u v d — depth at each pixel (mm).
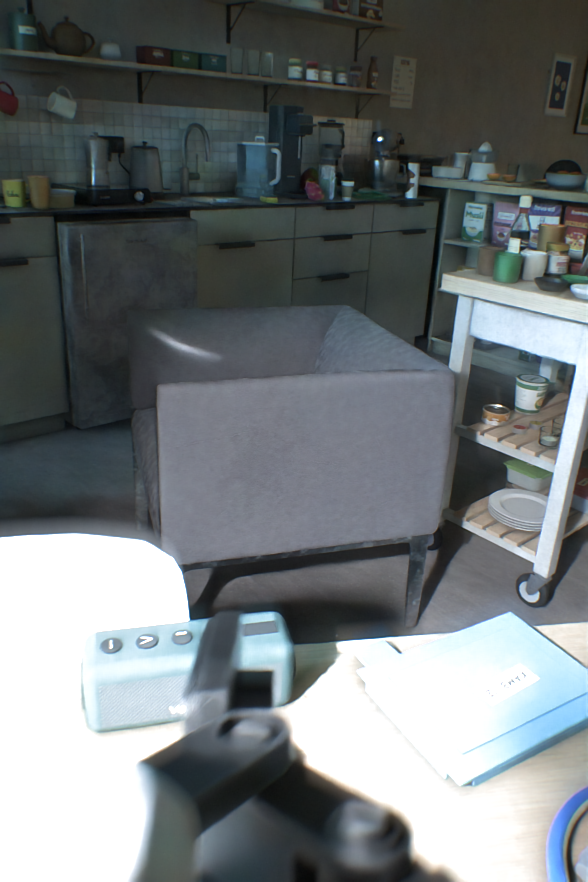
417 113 4532
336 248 3644
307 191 3497
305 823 90
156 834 70
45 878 61
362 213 3685
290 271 3489
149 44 3253
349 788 98
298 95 3885
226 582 2058
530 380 2105
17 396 2772
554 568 1948
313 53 3861
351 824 87
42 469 2669
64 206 2726
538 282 1731
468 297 1921
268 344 2051
